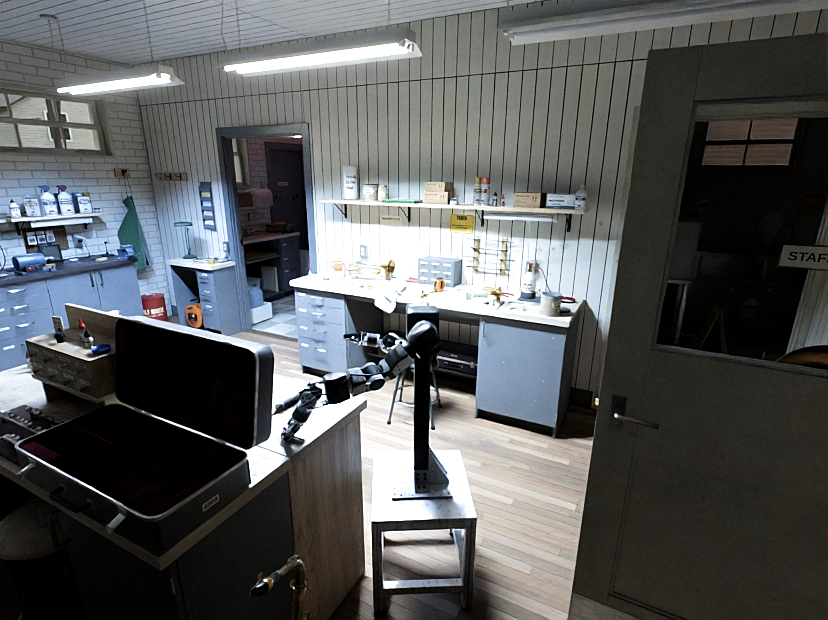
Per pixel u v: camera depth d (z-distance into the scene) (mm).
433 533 2292
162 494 1272
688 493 1465
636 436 1482
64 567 1676
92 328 1778
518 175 3324
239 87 4286
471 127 3389
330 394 1493
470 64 3275
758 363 1276
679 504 1488
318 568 1728
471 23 3201
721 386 1329
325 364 3901
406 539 2254
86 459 1424
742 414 1323
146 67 2969
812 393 1232
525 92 3157
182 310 5181
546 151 3194
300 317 3892
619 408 1478
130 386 1630
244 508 1331
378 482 1937
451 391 3774
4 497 1708
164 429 1475
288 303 6245
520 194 3165
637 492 1542
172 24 3496
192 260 4947
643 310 1372
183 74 4567
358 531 1967
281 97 4098
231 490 1252
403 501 1827
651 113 1234
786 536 1365
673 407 1406
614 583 1672
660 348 1384
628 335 1411
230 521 1288
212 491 1193
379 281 3720
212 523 1211
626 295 1383
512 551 2187
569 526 2343
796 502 1330
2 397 1831
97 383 1551
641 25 1838
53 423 1578
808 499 1307
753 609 1466
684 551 1521
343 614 1871
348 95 3787
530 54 3080
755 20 2520
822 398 1225
